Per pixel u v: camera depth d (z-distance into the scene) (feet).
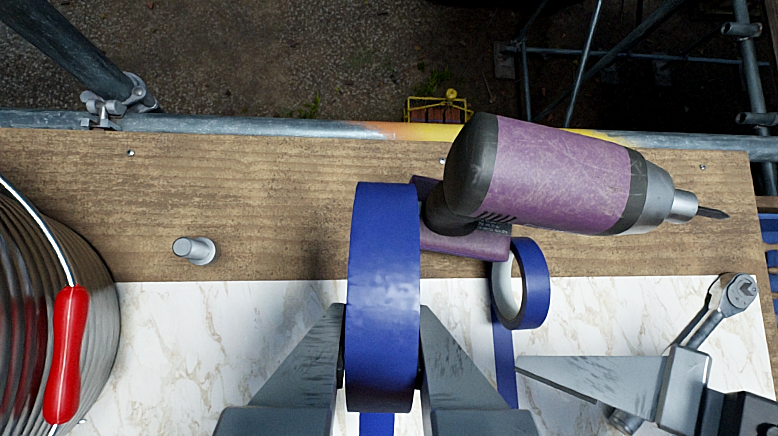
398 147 1.538
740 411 0.370
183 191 1.412
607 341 1.507
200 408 1.300
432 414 0.343
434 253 1.485
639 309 1.545
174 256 1.372
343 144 1.513
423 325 0.465
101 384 1.221
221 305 1.361
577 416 1.446
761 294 1.624
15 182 1.349
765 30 5.322
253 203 1.435
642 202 0.704
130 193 1.388
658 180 0.721
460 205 0.724
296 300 1.394
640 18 12.025
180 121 1.850
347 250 1.448
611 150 0.708
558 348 1.480
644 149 1.670
